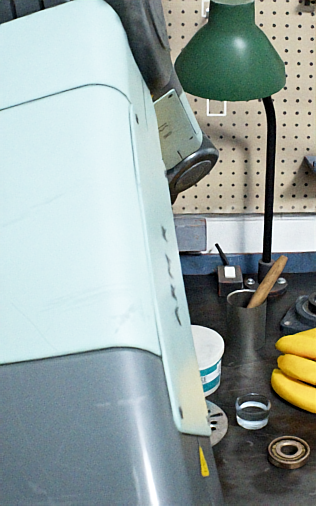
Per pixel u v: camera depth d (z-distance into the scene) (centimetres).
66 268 17.0
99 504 13.8
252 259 125.9
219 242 126.9
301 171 121.0
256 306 97.6
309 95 116.0
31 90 20.2
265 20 110.6
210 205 121.9
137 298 16.8
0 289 17.0
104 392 15.3
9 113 19.9
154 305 17.3
